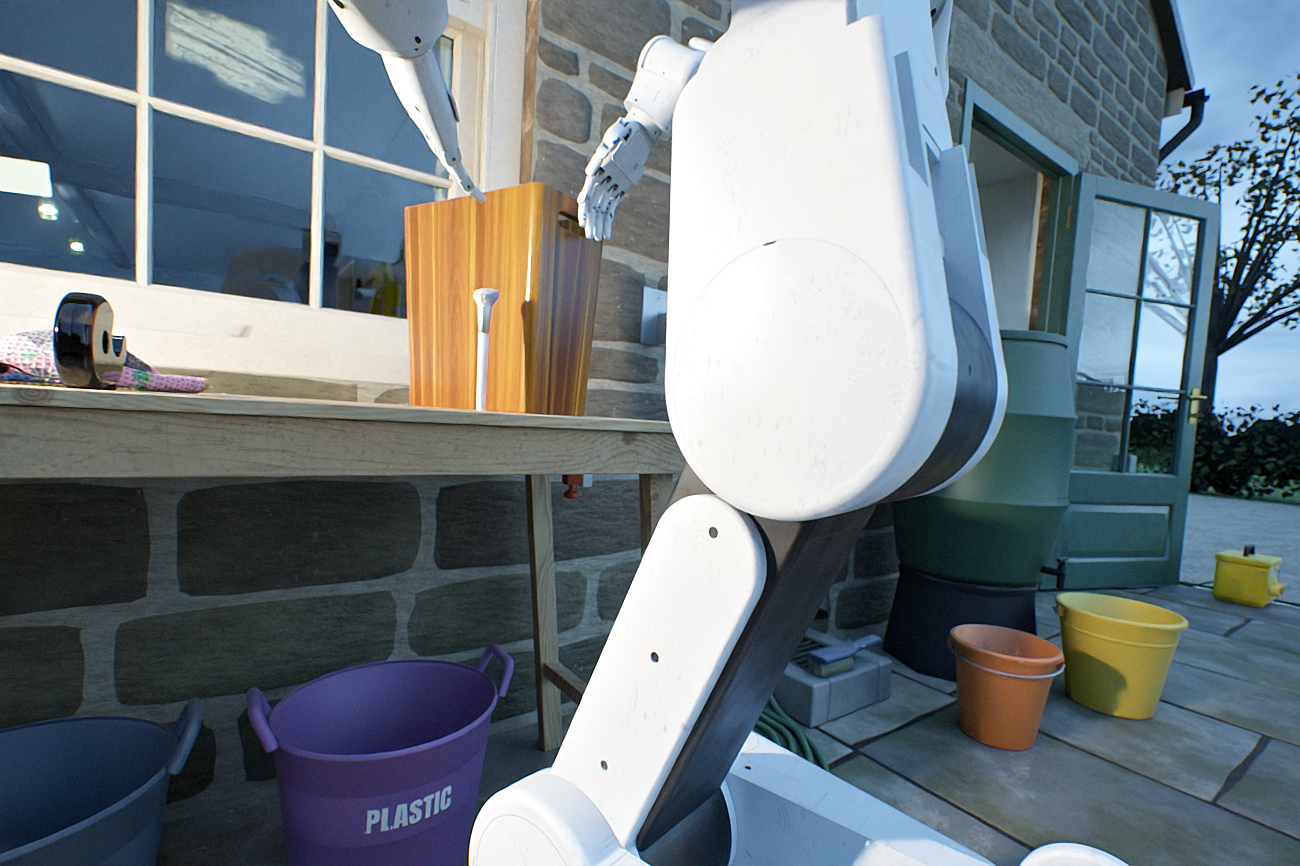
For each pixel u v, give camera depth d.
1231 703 1.834
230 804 1.106
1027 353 1.774
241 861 0.978
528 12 1.364
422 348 0.992
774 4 0.350
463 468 0.715
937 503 1.857
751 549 0.365
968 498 1.797
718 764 0.474
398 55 0.489
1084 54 2.932
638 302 1.535
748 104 0.323
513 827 0.451
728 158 0.331
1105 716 1.694
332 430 0.630
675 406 0.356
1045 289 3.032
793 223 0.308
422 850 0.892
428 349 0.984
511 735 1.406
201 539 1.044
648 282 1.551
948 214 0.407
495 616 1.377
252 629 1.101
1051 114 2.781
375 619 1.226
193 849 0.997
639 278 1.531
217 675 1.075
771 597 0.371
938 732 1.543
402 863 0.876
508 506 1.374
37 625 0.935
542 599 1.309
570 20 1.362
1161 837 1.182
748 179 0.324
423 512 1.266
